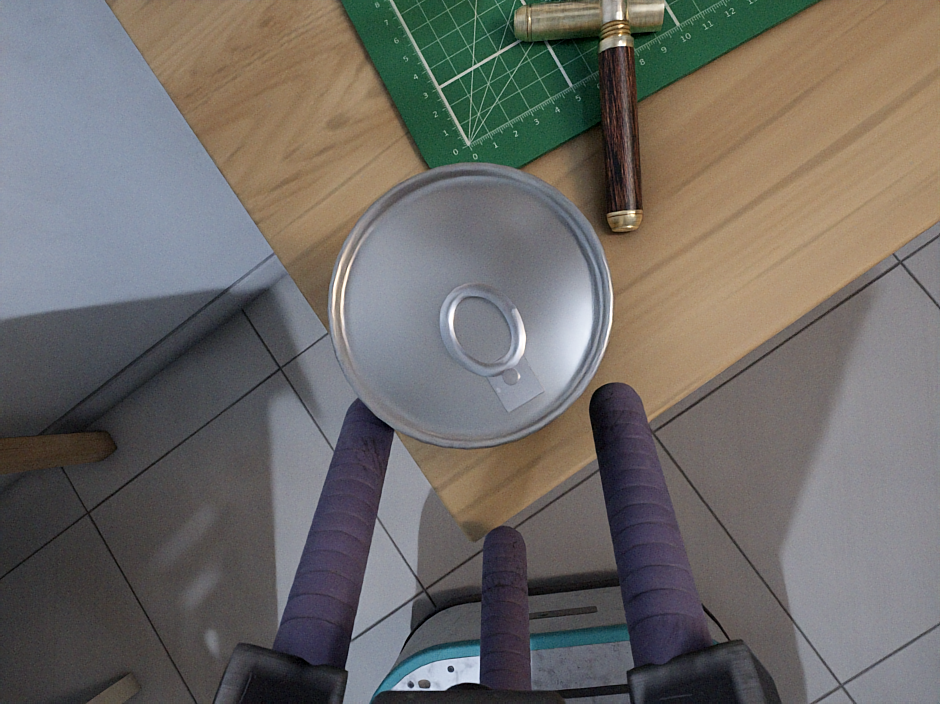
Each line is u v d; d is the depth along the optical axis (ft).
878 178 0.795
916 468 2.971
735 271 0.816
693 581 0.453
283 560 3.449
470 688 0.327
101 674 3.577
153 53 0.979
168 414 3.621
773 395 3.097
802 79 0.819
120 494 3.640
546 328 0.502
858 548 2.989
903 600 2.943
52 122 1.822
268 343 3.553
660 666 0.398
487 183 0.520
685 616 0.419
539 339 0.503
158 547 3.577
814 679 2.979
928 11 0.799
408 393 0.517
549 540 3.225
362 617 3.354
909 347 3.012
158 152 2.183
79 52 1.687
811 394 3.069
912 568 2.946
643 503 0.503
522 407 0.501
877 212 0.793
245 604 3.467
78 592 3.636
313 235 0.915
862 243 0.793
